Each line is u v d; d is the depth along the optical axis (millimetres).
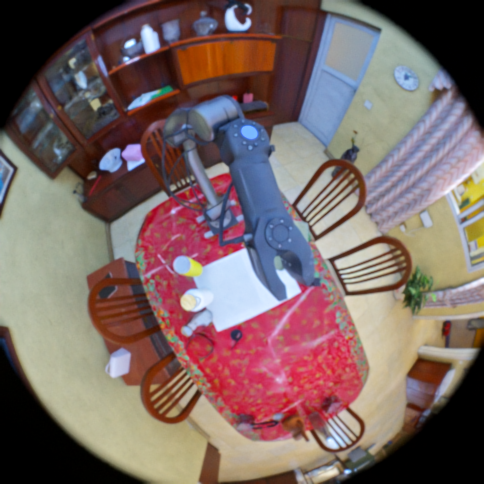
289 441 791
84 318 715
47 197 607
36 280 383
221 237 225
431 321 1160
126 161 1198
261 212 213
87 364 488
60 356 310
